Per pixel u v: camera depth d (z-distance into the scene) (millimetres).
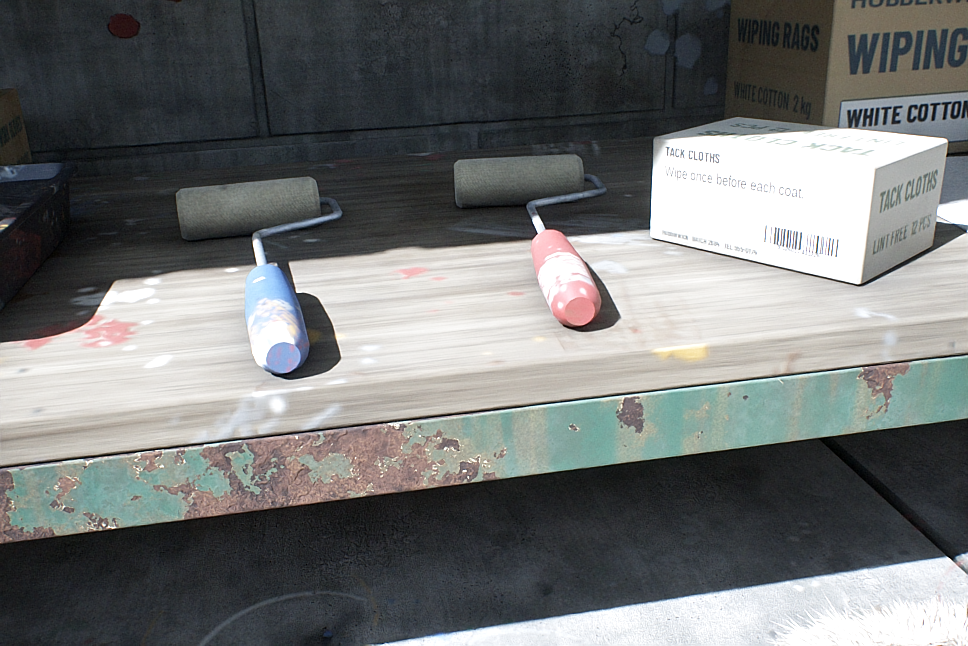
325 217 635
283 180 667
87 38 895
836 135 580
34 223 593
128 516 435
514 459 462
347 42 940
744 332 467
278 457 438
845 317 481
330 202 671
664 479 759
